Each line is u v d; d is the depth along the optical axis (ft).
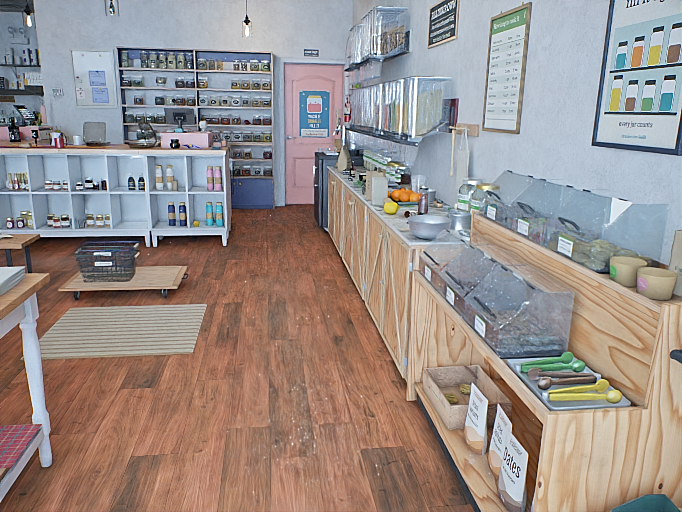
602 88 6.583
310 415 8.558
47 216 18.276
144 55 23.822
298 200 27.382
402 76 16.303
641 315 4.650
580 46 7.094
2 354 10.438
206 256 17.600
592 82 6.847
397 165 15.649
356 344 11.191
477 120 10.584
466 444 7.323
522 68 8.584
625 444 4.629
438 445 7.851
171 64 24.071
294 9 24.814
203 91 25.167
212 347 10.920
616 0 6.309
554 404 4.744
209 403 8.849
